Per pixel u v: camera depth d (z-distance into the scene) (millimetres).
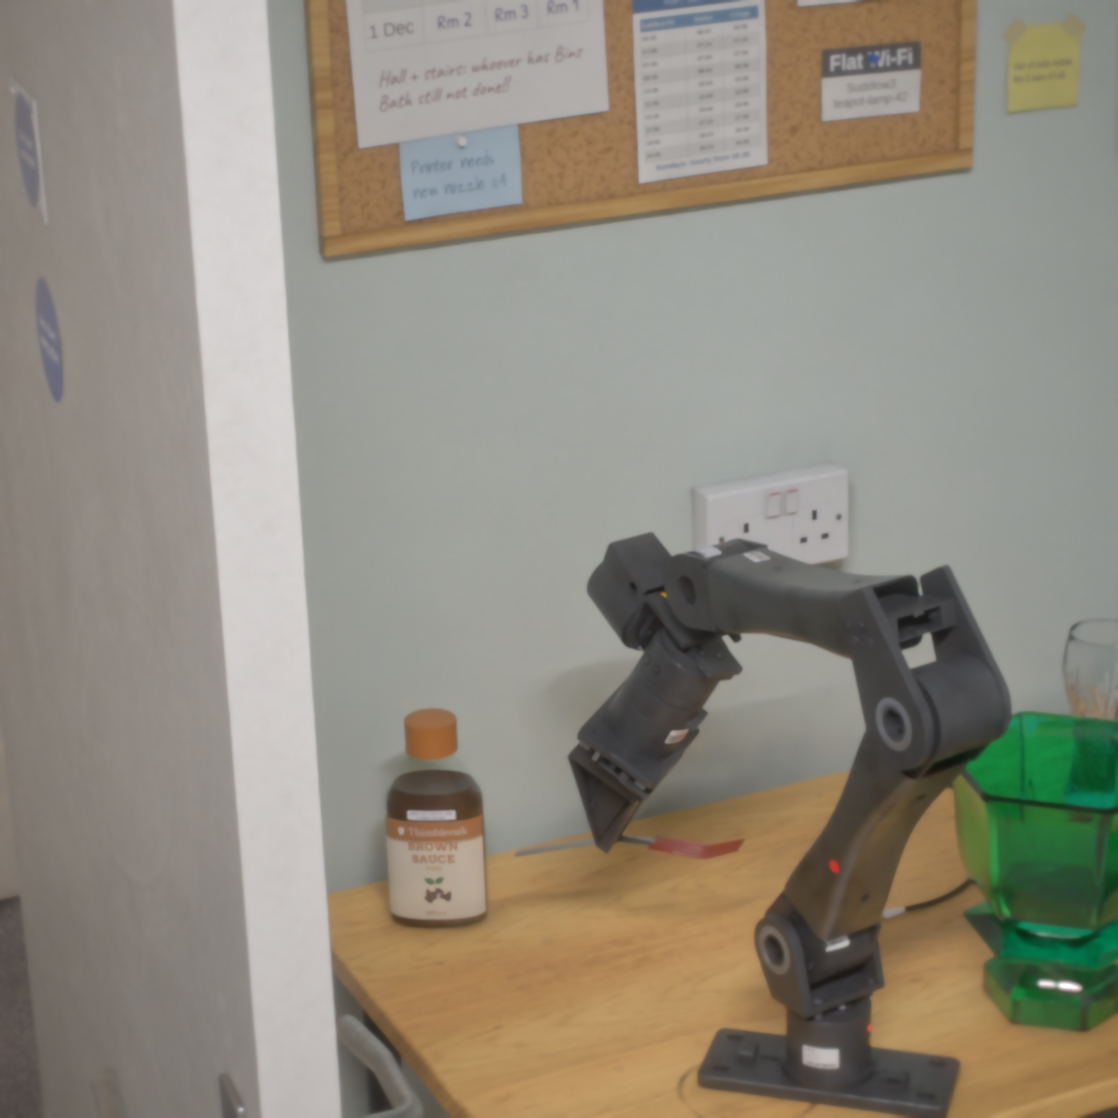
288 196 2177
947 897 2316
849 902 1958
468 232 2239
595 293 2324
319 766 2352
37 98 1599
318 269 2208
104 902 1833
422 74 2182
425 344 2270
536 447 2345
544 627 2405
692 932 2277
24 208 1703
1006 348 2526
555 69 2230
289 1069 1433
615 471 2387
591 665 2439
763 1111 2015
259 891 1393
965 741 1822
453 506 2329
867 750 1874
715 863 2394
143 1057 1779
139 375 1438
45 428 1759
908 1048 2092
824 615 1877
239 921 1411
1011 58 2428
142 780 1620
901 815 1900
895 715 1831
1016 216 2485
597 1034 2126
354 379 2252
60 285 1623
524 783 2447
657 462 2402
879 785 1871
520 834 2463
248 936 1399
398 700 2365
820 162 2369
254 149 1266
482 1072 2078
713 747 2524
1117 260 2549
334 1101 1450
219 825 1422
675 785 2519
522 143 2241
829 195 2393
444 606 2355
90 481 1630
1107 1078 2043
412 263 2242
